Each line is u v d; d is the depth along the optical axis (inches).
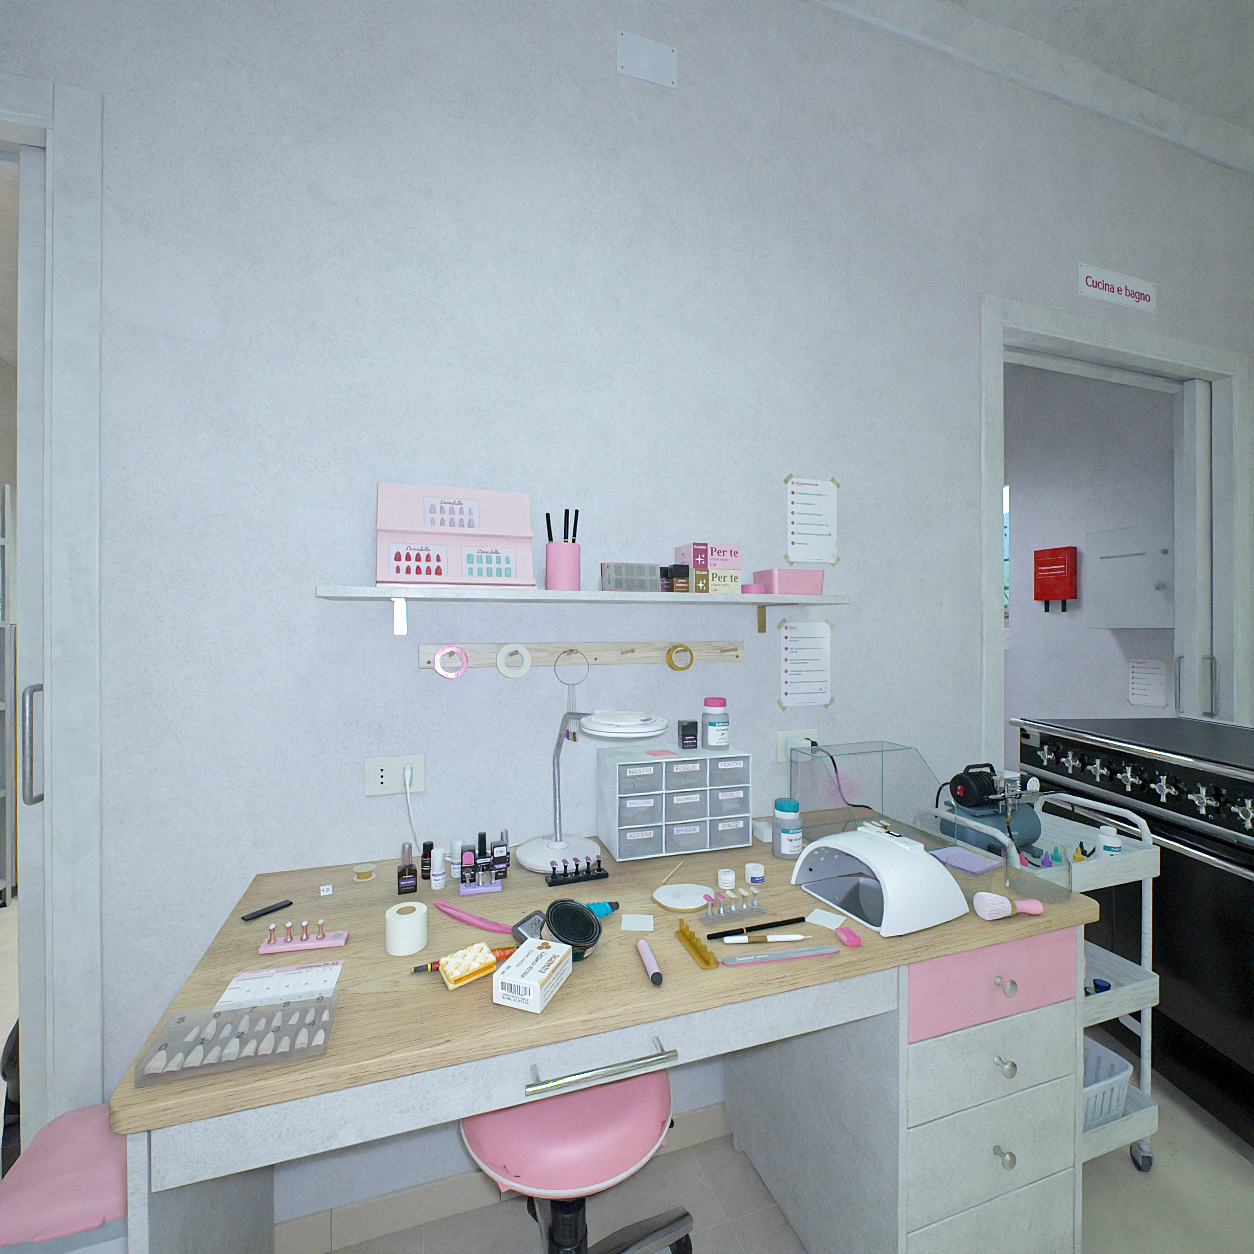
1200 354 78.64
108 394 41.95
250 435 44.71
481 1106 28.03
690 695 55.98
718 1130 56.41
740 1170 52.98
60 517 40.72
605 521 53.39
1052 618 125.25
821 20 60.61
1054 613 124.85
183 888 43.35
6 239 88.34
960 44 65.28
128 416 42.32
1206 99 73.73
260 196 44.90
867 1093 38.18
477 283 49.91
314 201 46.05
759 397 58.29
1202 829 56.70
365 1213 46.74
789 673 59.29
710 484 56.63
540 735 51.56
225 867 44.19
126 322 42.28
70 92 40.84
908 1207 35.93
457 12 49.38
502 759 50.54
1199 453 82.93
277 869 45.26
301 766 45.78
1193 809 57.69
